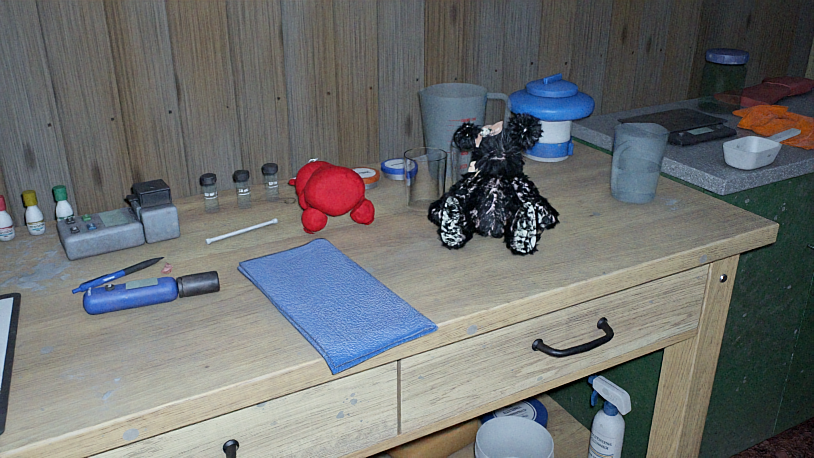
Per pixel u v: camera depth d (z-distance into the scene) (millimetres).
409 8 1537
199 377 845
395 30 1542
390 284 1045
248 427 915
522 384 1134
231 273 1076
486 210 1164
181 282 996
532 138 1197
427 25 1575
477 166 1194
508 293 1021
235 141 1459
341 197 1174
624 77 1898
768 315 1657
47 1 1221
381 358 921
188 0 1324
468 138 1202
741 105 1837
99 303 958
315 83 1498
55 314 972
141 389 824
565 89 1459
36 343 909
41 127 1283
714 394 1670
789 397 1846
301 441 964
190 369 859
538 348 1108
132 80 1329
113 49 1297
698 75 2024
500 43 1675
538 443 1518
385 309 963
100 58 1287
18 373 852
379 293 998
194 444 886
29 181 1308
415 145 1667
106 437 778
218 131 1437
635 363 1681
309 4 1433
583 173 1456
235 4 1368
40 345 905
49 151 1303
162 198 1165
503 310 994
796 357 1789
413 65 1590
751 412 1781
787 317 1700
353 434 1004
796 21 2140
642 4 1836
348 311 960
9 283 1049
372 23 1508
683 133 1562
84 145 1330
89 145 1334
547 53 1755
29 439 749
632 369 1694
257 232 1206
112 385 831
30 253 1137
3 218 1162
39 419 778
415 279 1058
